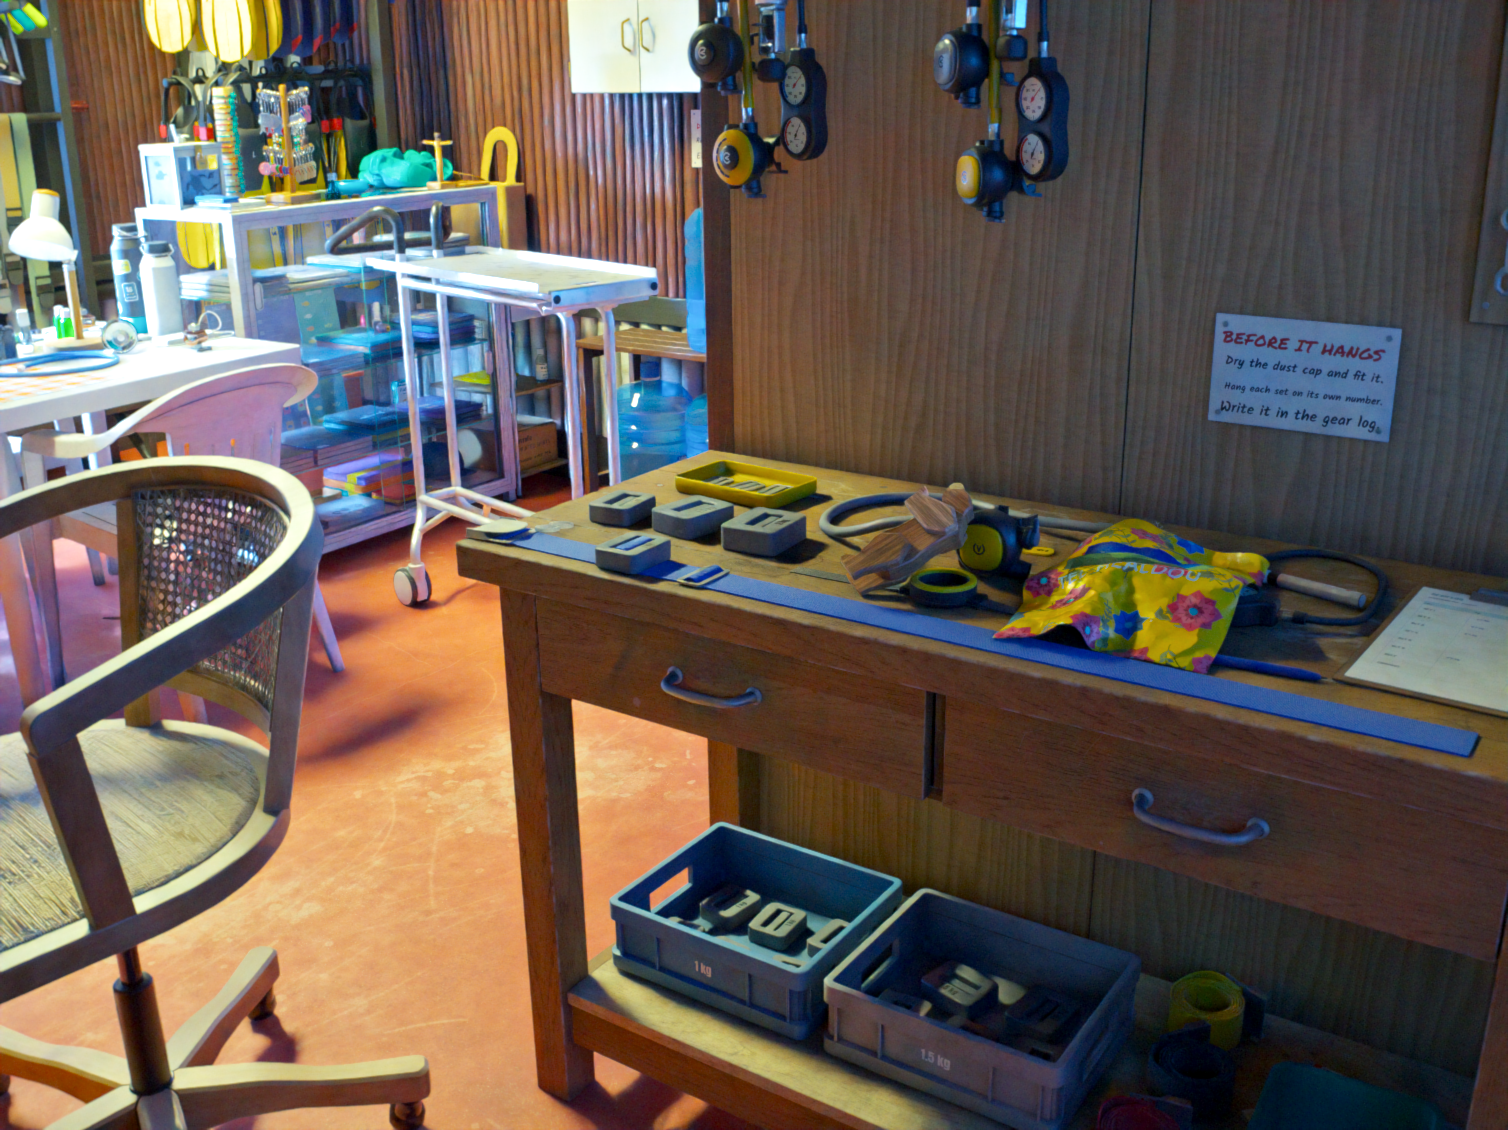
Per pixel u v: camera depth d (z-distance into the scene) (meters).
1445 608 1.501
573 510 1.896
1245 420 1.726
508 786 2.926
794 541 1.741
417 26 4.977
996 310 1.874
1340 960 1.844
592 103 4.659
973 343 1.905
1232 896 1.908
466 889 2.555
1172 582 1.446
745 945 2.043
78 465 4.029
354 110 4.756
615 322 4.861
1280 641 1.433
